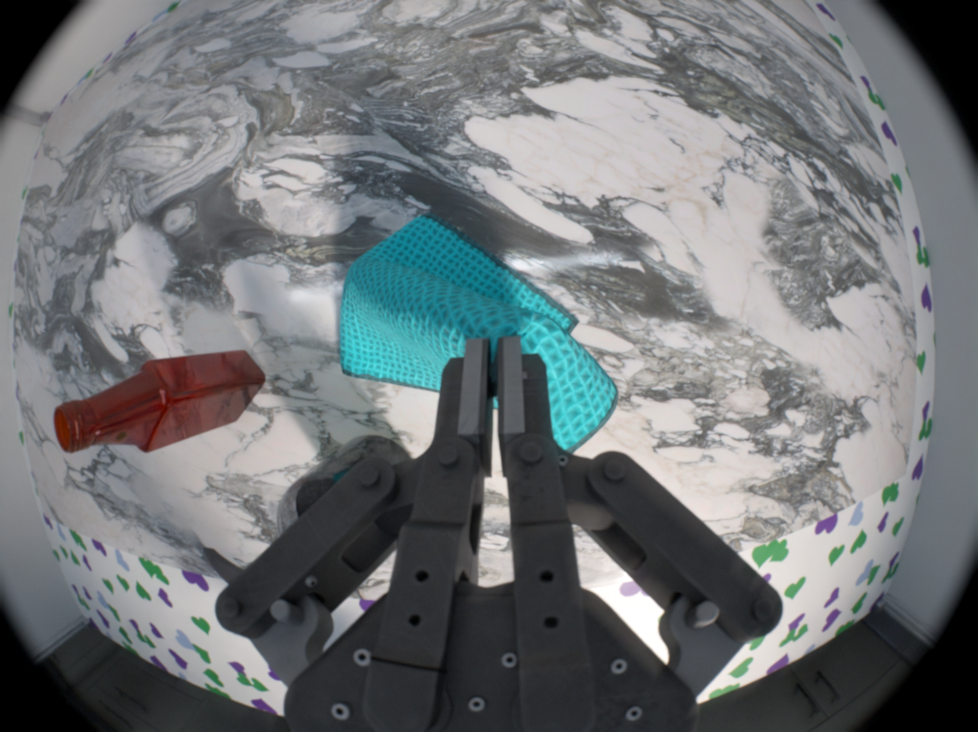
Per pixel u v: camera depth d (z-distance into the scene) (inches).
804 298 11.31
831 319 11.29
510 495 3.33
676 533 2.85
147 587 13.76
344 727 1.97
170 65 11.63
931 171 8.20
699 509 12.03
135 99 11.83
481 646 2.47
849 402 11.45
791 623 12.34
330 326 12.13
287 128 11.72
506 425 3.91
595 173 11.43
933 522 9.52
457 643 2.50
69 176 12.30
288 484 12.59
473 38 11.20
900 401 11.24
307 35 11.38
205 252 12.16
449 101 11.45
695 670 2.19
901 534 11.72
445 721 2.01
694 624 2.39
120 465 13.09
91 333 12.73
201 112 11.78
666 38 10.79
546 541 2.81
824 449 11.64
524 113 11.38
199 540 13.06
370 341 11.41
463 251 11.67
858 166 10.59
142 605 13.97
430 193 11.71
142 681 28.05
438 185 11.68
